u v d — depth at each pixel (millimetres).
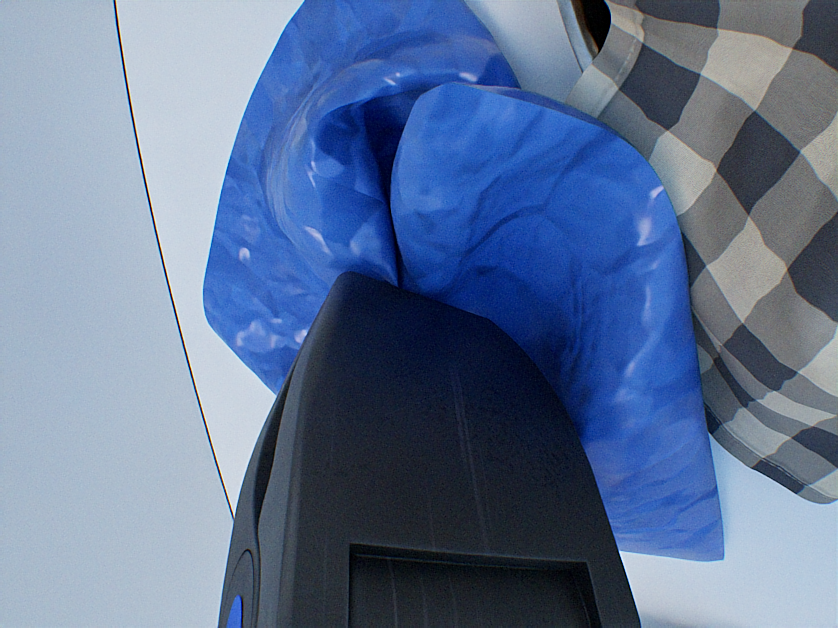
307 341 127
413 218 129
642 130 118
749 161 103
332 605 72
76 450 256
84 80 235
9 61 198
